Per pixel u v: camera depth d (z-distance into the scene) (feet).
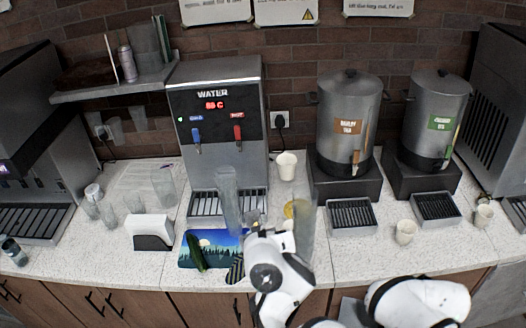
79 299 3.875
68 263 3.591
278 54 4.260
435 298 1.936
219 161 4.090
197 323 4.074
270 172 4.755
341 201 3.969
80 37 4.055
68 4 3.743
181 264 3.542
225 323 4.036
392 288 2.051
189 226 4.017
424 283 2.056
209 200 4.345
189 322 4.066
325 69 4.376
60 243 3.865
